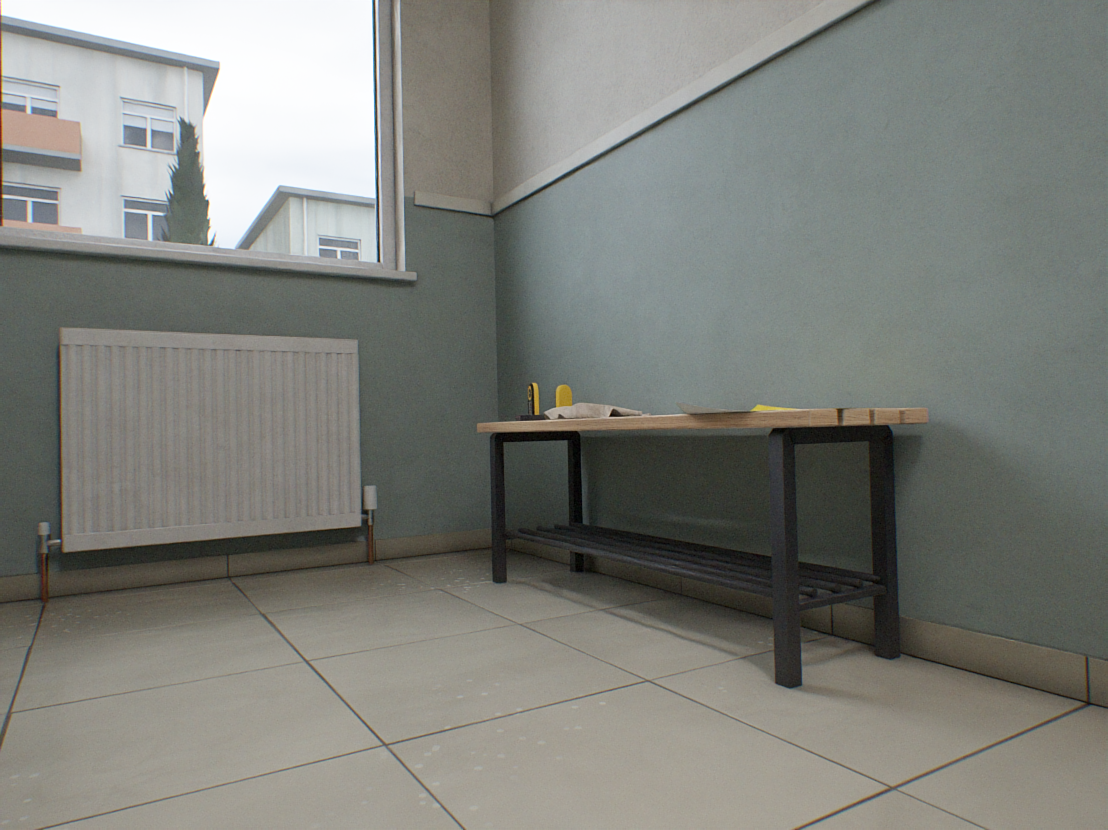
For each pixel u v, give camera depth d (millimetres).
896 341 1396
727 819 819
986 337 1255
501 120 2746
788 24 1588
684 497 1905
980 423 1264
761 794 872
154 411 2120
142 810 869
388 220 2682
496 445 2118
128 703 1221
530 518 2586
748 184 1709
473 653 1450
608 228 2177
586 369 2281
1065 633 1156
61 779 953
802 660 1360
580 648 1467
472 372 2739
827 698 1170
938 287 1325
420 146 2663
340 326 2496
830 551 1526
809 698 1172
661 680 1271
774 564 1242
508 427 2023
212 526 2187
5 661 1470
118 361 2078
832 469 1520
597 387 2232
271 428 2281
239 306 2336
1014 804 836
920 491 1358
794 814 826
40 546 1998
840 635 1498
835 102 1506
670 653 1421
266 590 2085
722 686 1235
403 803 871
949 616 1314
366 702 1200
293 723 1120
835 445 1513
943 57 1314
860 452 1464
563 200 2385
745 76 1713
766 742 1014
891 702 1147
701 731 1056
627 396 2106
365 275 2506
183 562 2227
